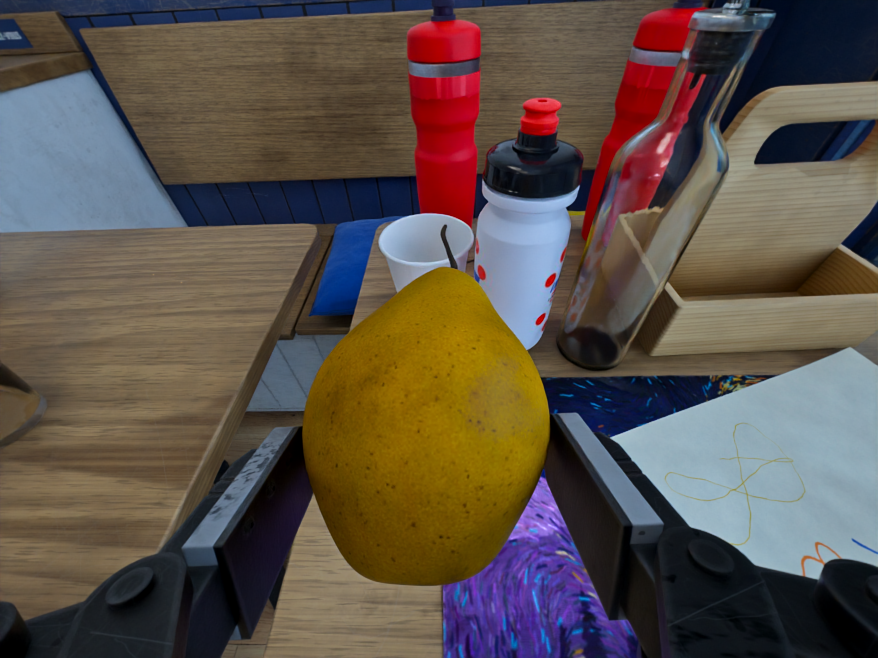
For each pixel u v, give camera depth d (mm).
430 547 63
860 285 315
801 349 326
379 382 68
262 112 856
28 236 547
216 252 491
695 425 276
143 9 744
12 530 244
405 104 839
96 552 233
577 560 217
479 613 201
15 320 405
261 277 445
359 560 69
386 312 85
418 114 348
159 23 763
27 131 697
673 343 315
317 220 1106
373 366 70
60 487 264
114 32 759
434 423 63
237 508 62
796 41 720
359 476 65
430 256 379
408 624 200
